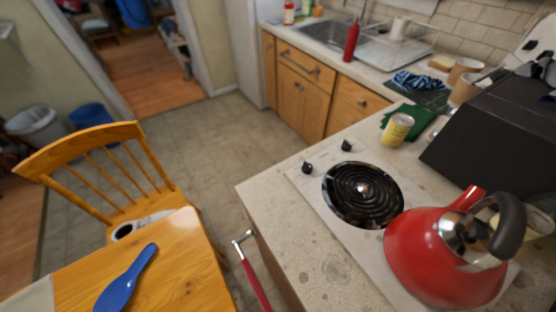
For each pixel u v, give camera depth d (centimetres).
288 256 48.3
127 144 202.3
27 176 73.8
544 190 42.8
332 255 48.2
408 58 112.0
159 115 231.4
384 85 95.0
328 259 47.7
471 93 76.0
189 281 59.4
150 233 68.9
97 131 83.0
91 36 336.5
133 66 312.3
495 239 27.3
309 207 56.3
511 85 51.9
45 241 141.9
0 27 125.6
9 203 162.2
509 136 43.8
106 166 184.5
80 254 135.7
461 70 84.3
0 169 156.4
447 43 117.1
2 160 150.1
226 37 215.5
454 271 33.2
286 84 170.4
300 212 55.4
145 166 183.4
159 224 70.9
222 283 58.9
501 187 49.0
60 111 180.3
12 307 56.0
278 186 61.0
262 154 189.3
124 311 55.2
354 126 77.5
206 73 227.1
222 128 214.3
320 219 54.0
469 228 35.0
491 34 101.1
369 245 48.3
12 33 139.1
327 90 130.5
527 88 50.8
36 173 75.7
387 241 44.3
